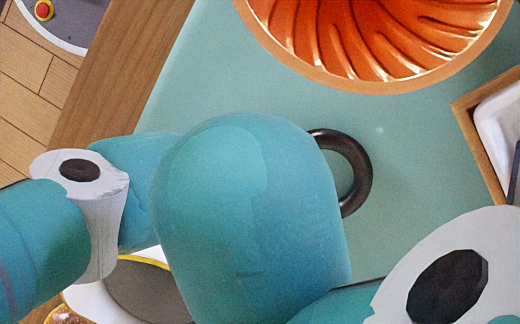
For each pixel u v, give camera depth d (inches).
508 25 9.71
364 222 12.07
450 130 10.87
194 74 11.03
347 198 11.44
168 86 11.21
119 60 11.08
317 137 10.86
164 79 11.15
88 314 8.81
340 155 11.43
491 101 8.66
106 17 10.68
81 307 8.68
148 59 11.00
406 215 11.87
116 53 11.01
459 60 6.98
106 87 11.38
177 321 10.34
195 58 10.87
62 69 48.42
